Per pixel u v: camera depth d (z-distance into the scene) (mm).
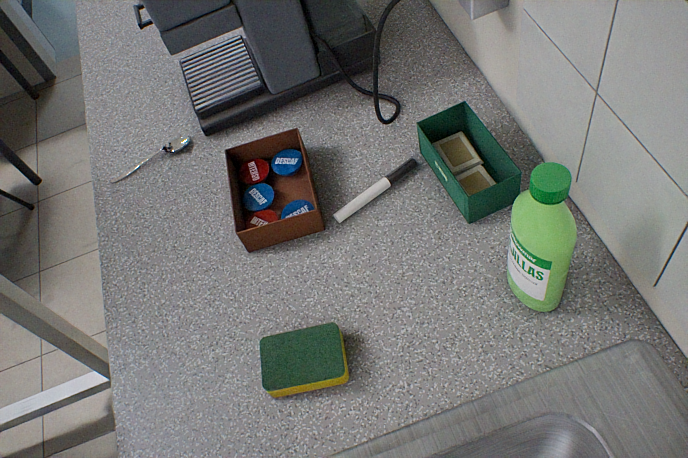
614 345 631
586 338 643
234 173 854
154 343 753
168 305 779
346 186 822
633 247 617
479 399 629
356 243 769
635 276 654
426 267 729
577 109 621
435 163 771
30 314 1209
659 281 591
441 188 787
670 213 527
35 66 2567
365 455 623
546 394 618
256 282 770
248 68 927
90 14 1191
